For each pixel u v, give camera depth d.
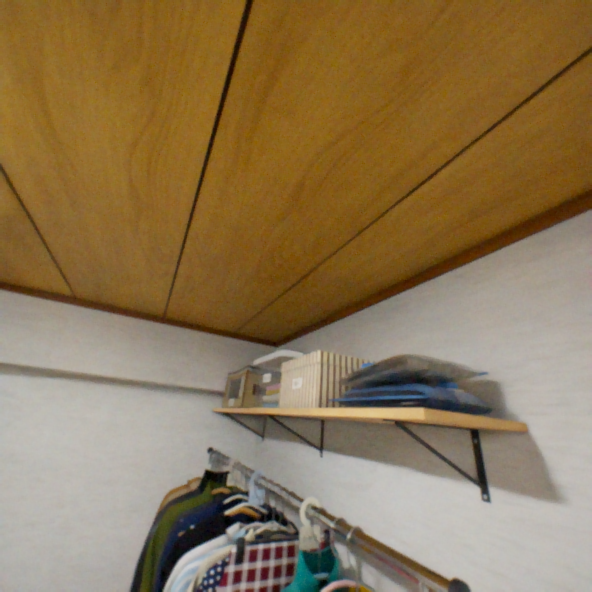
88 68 0.471
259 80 0.467
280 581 0.722
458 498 0.691
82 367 1.438
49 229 0.925
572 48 0.397
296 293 1.227
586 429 0.529
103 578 1.346
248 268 1.056
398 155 0.573
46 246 1.040
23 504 1.304
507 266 0.740
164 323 1.687
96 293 1.423
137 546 1.442
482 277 0.793
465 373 0.641
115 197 0.757
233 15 0.394
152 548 1.145
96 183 0.715
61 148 0.625
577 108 0.466
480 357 0.737
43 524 1.312
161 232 0.888
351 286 1.123
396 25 0.389
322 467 1.190
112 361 1.510
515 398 0.643
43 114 0.554
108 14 0.404
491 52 0.408
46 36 0.434
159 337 1.665
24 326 1.383
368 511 0.918
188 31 0.414
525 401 0.625
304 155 0.591
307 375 0.877
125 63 0.460
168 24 0.409
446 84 0.450
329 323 1.441
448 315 0.856
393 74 0.443
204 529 0.953
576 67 0.416
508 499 0.604
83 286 1.352
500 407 0.665
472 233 0.773
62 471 1.403
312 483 1.220
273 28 0.403
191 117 0.535
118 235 0.924
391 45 0.410
